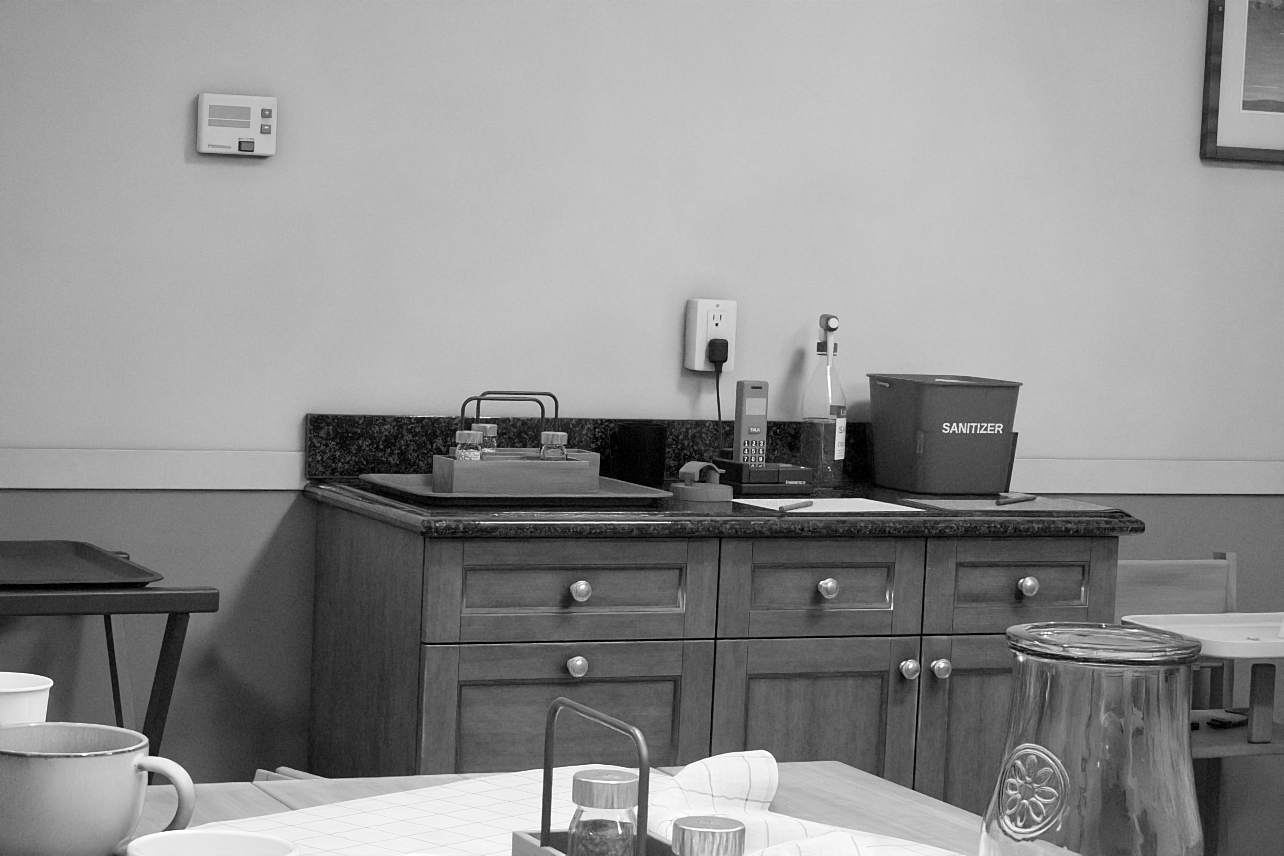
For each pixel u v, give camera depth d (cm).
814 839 189.6
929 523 459.1
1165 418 538.5
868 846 203.8
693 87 495.0
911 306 515.2
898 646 462.0
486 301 483.1
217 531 467.9
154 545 463.9
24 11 449.0
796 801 220.8
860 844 189.4
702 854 159.6
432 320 479.6
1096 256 529.7
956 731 468.4
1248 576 548.7
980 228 519.6
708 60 495.7
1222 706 531.7
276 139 466.6
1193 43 534.3
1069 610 474.2
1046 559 471.7
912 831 211.8
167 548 464.8
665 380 497.3
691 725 448.5
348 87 470.7
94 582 412.2
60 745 194.8
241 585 470.2
